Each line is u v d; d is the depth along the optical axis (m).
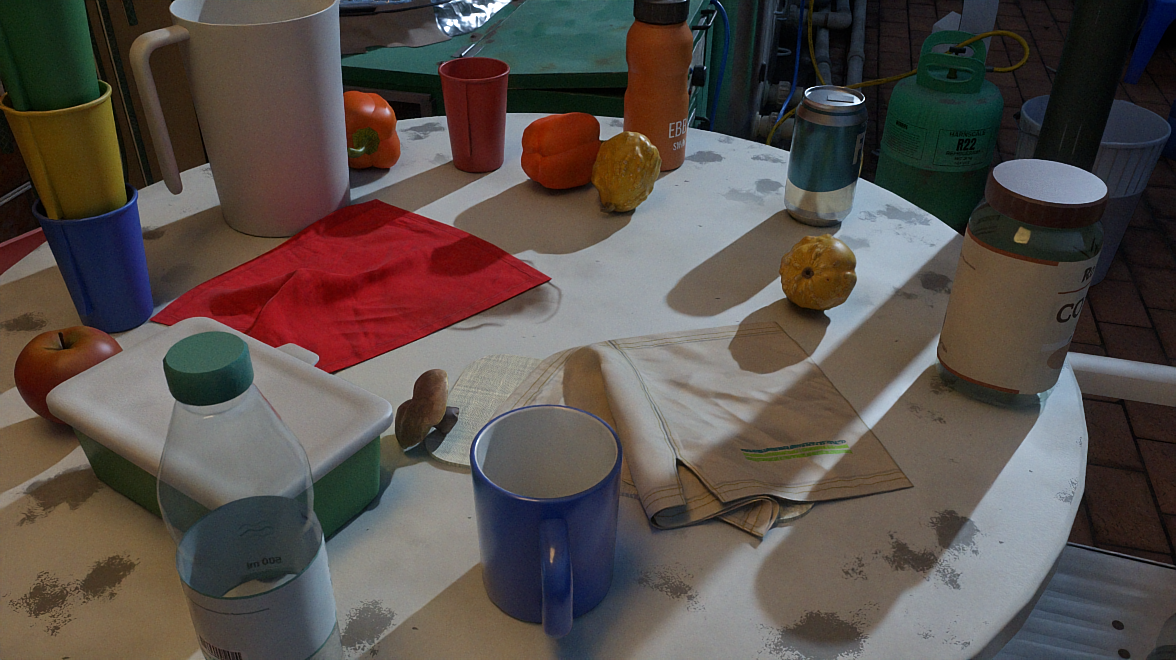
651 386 0.732
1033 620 0.968
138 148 1.787
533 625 0.557
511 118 1.197
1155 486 1.759
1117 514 1.699
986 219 0.738
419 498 0.642
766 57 2.954
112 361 0.643
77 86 0.697
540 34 2.022
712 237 0.948
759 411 0.714
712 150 1.123
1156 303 2.282
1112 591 0.999
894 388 0.749
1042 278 0.665
